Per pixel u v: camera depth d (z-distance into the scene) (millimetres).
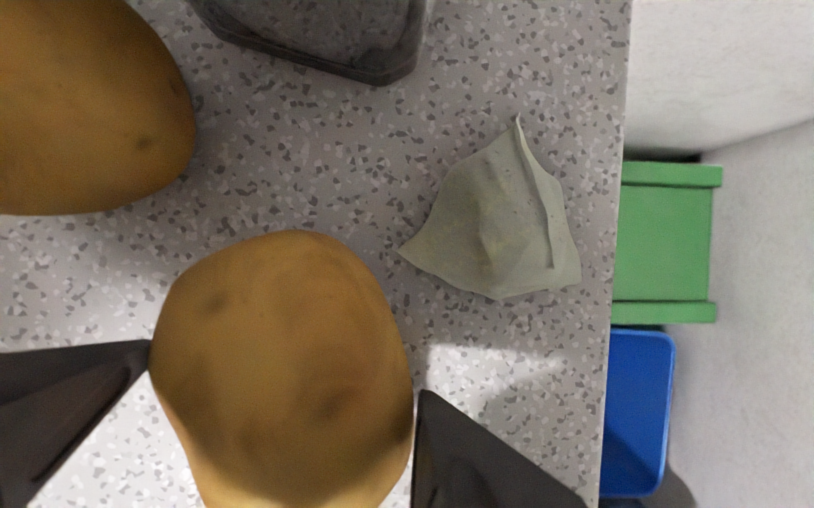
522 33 149
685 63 438
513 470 87
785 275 621
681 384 827
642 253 680
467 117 148
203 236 138
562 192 154
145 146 104
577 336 158
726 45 396
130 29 98
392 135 145
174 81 112
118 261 134
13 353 89
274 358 90
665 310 679
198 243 138
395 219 146
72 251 132
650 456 832
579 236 156
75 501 136
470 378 153
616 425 948
